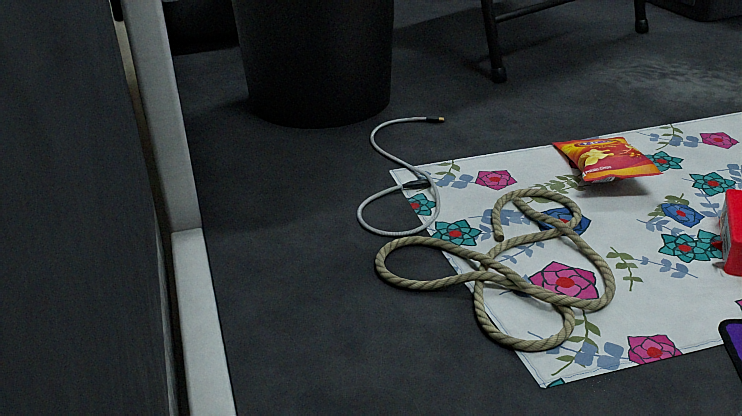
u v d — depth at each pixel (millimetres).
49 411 214
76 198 330
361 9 1132
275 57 1164
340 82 1183
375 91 1238
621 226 941
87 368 282
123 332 403
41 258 239
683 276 847
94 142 429
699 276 846
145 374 470
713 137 1149
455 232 941
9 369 182
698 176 1046
